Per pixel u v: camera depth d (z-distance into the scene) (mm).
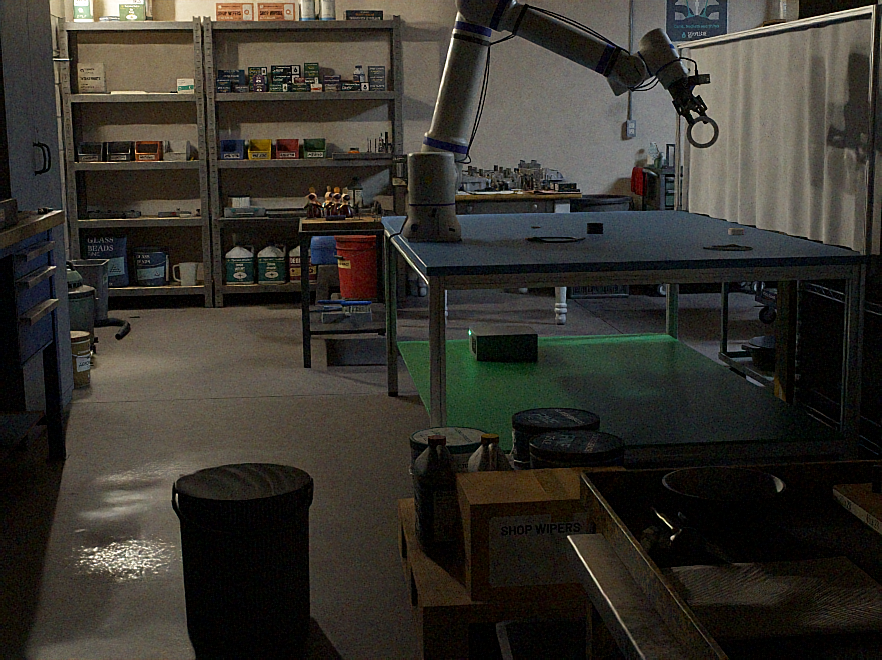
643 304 8094
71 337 5742
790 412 4099
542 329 7191
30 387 4719
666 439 3778
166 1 8211
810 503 1259
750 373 5176
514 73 8512
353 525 3758
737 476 1239
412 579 3077
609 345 5343
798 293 4573
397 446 4660
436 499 3040
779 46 4405
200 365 6262
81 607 3149
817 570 1052
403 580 3304
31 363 4748
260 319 7691
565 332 7080
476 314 7774
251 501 2851
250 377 5952
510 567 2765
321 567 3409
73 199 7995
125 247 8163
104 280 7643
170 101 8304
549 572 2778
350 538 3642
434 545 3058
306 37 8337
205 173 8053
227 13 7974
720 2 8574
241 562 2877
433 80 8465
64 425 5054
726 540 1153
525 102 8551
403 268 8279
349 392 5595
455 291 8704
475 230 4688
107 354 6594
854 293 3723
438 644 2761
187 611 2991
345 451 4599
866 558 1102
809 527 1186
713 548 1132
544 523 2758
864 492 1232
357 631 2979
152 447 4693
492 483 2885
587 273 3622
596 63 4197
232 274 8211
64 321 5394
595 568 1127
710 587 1025
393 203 8548
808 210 4208
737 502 1140
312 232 6055
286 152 8105
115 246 8136
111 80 8255
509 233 4548
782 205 4449
